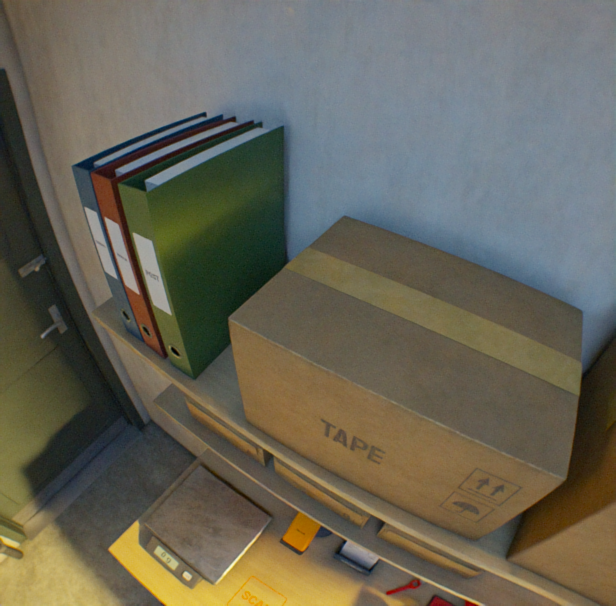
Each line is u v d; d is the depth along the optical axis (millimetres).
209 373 562
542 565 318
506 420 289
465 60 340
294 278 414
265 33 448
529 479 266
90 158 431
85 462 1989
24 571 1458
